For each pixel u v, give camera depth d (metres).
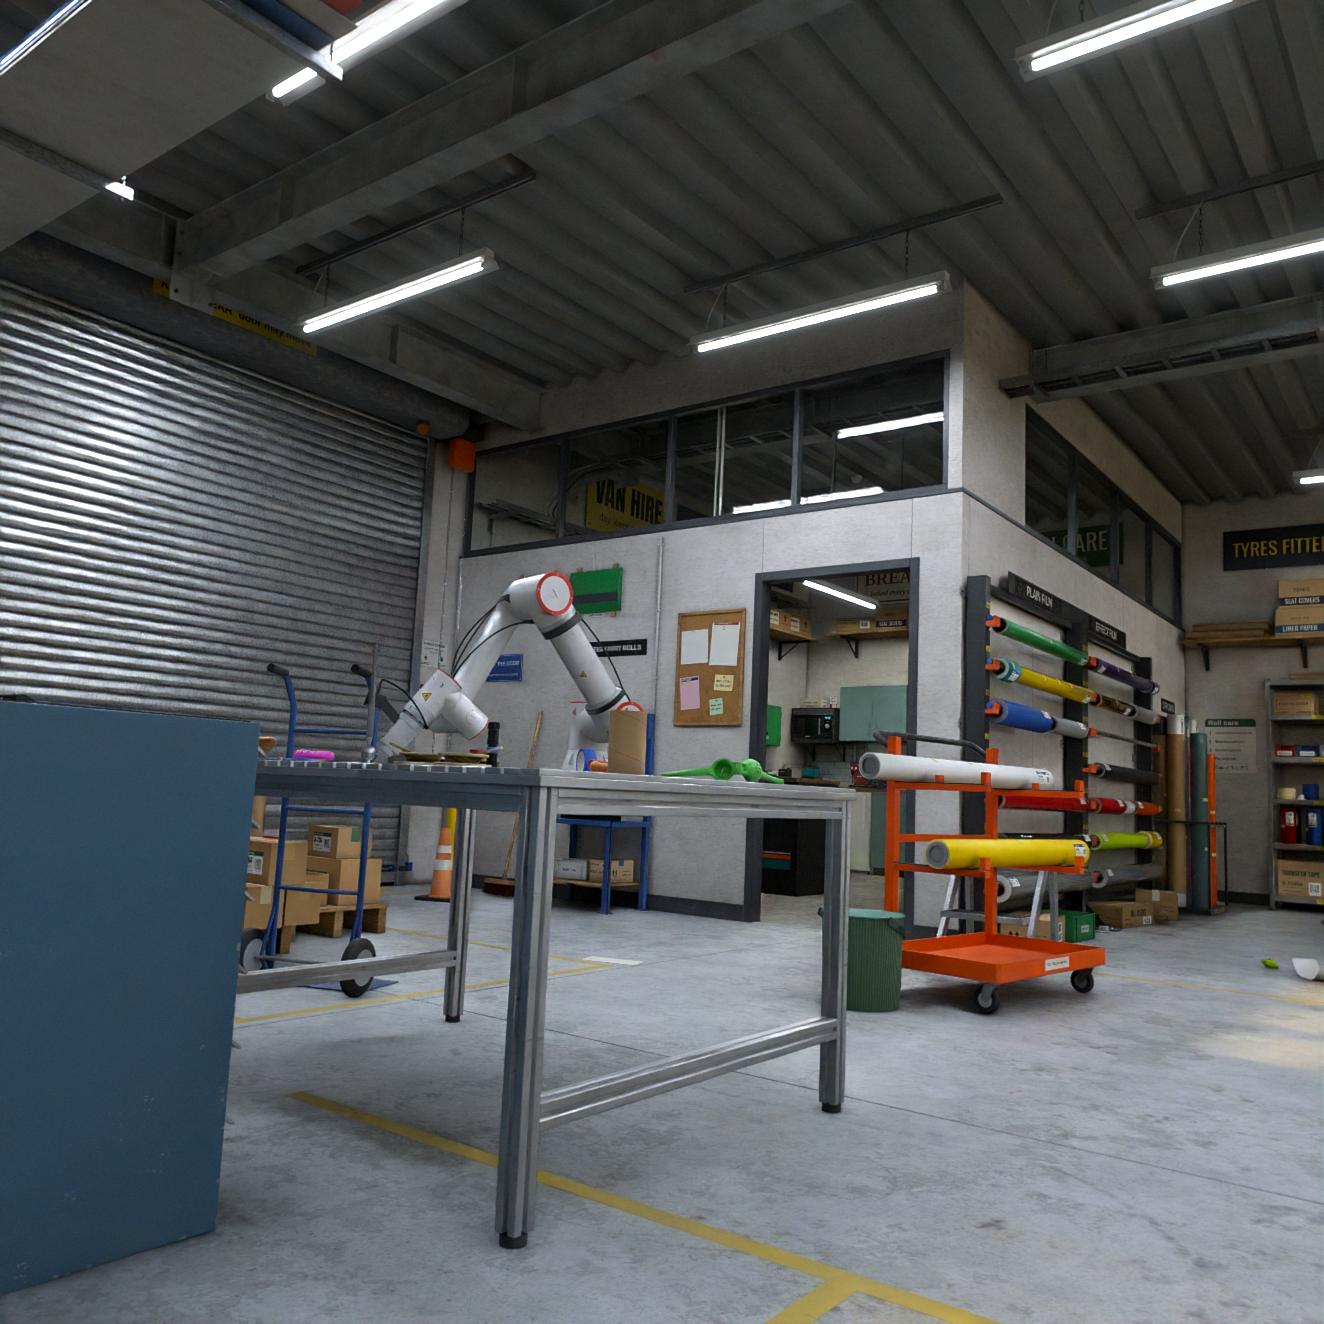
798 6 3.728
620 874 6.976
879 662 12.370
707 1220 1.953
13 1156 1.577
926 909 5.968
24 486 6.018
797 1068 3.086
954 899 5.547
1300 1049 3.653
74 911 1.656
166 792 1.778
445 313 7.136
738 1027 3.598
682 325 7.014
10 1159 1.573
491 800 1.955
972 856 4.128
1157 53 4.394
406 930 5.583
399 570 8.063
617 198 5.575
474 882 8.059
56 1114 1.625
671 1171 2.197
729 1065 2.299
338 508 7.655
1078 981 4.600
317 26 3.044
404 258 6.285
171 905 1.778
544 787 1.883
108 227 5.723
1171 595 10.595
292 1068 2.844
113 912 1.703
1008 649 6.633
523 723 7.967
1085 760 7.361
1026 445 9.025
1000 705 5.994
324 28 3.050
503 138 4.564
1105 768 7.480
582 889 7.434
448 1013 3.493
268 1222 1.857
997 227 5.793
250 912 4.310
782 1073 3.022
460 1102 2.608
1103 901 8.023
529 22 4.302
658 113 4.921
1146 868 8.215
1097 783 8.012
